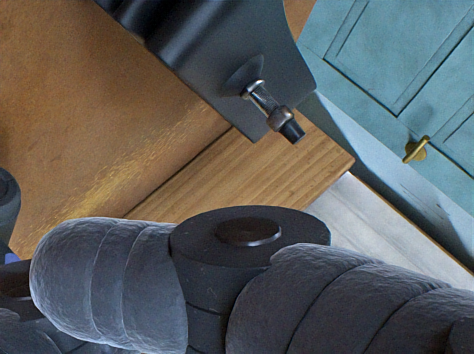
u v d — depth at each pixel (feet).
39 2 0.692
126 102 1.051
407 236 1.610
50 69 0.810
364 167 6.879
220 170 1.567
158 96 1.129
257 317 0.245
